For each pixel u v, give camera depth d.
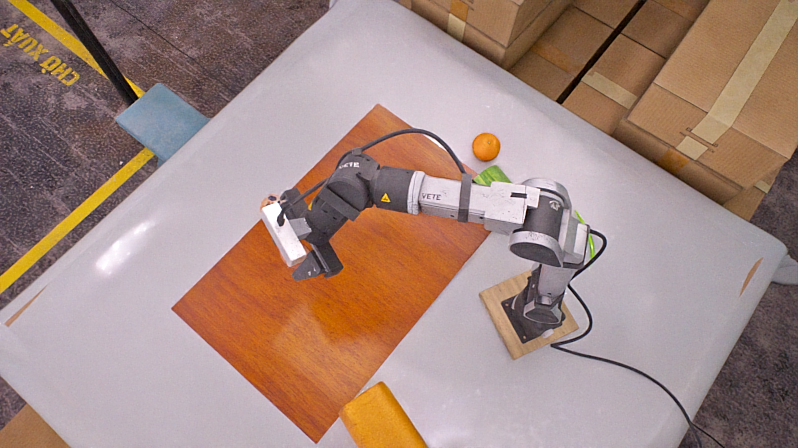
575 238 0.731
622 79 1.437
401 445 0.924
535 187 0.703
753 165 1.105
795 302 1.699
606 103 1.410
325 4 2.130
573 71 1.444
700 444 1.020
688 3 1.539
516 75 1.440
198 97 1.962
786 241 1.776
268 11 2.115
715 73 1.117
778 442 1.545
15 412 1.555
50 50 2.035
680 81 1.108
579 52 1.469
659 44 1.483
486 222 0.696
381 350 1.057
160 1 2.128
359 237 1.145
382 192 0.717
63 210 1.791
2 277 1.703
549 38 1.486
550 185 0.700
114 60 2.020
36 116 1.926
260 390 1.027
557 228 0.691
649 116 1.180
